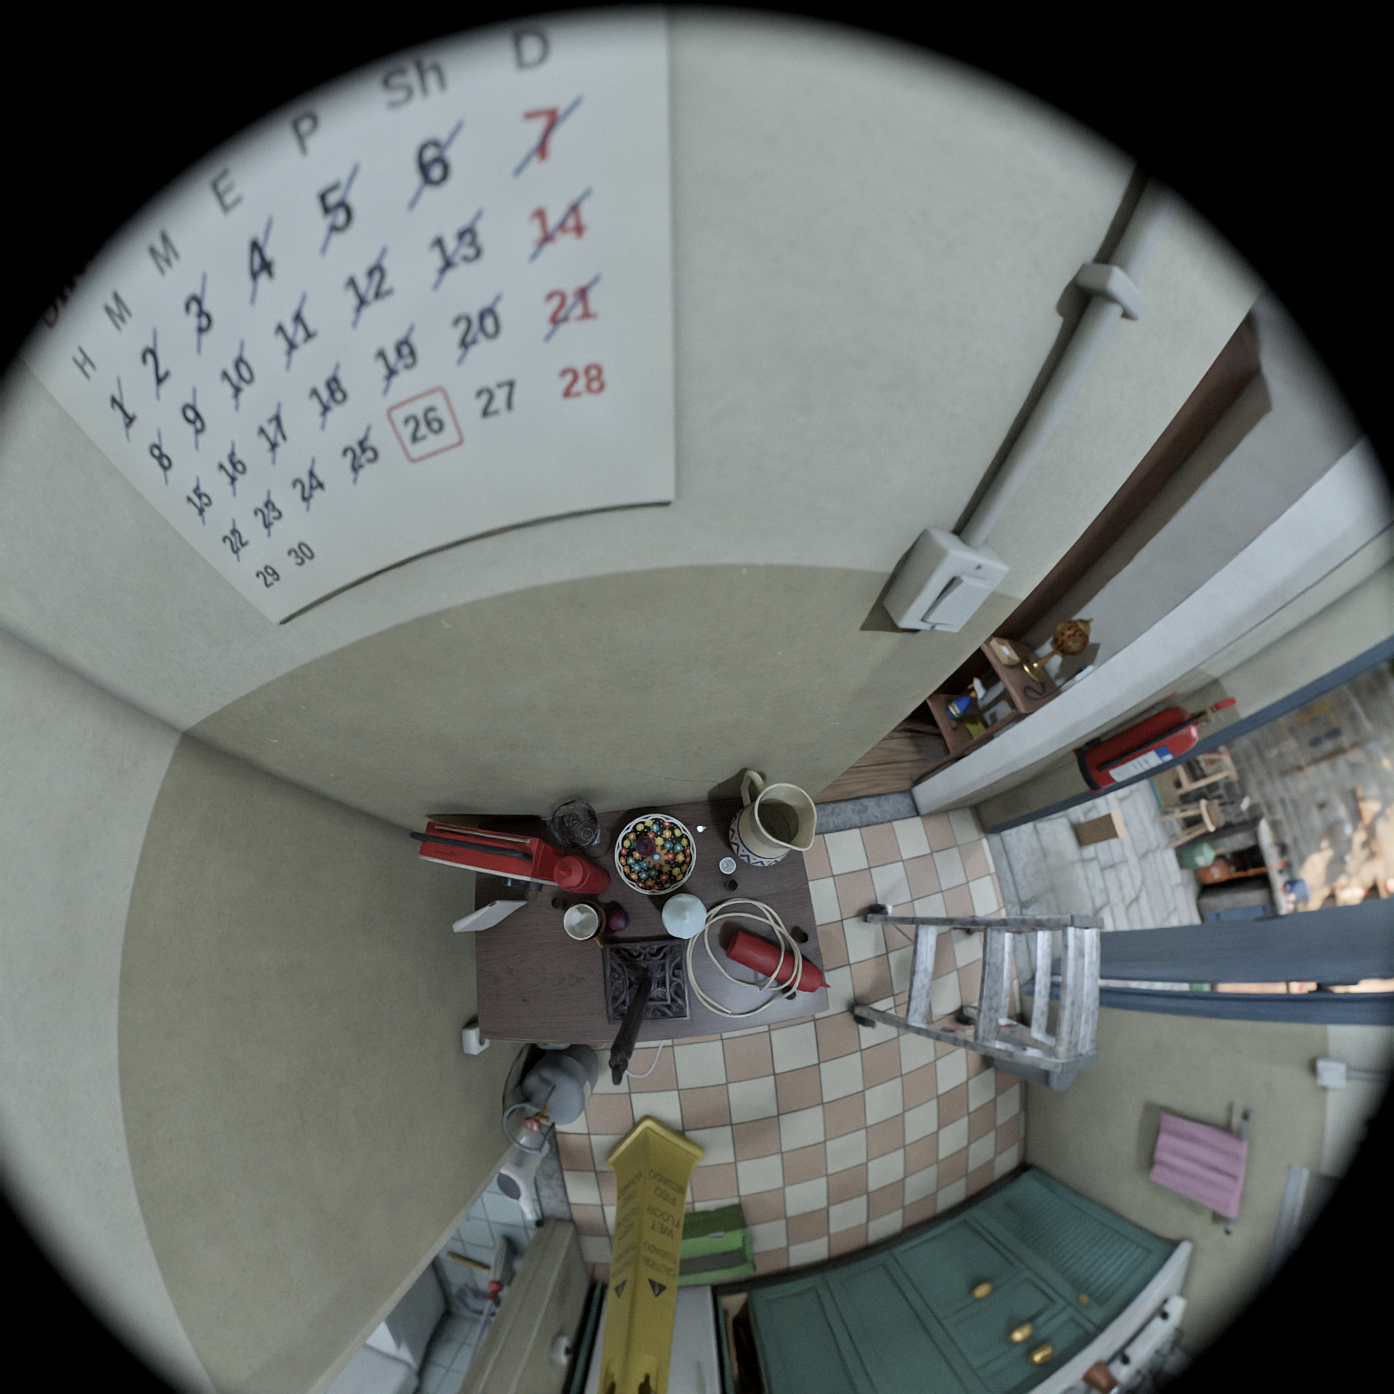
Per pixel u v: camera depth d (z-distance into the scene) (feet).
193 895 0.540
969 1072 2.848
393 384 0.179
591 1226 2.276
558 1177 2.624
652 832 1.989
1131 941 2.311
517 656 0.759
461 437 0.280
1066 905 3.624
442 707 0.888
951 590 0.504
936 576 0.495
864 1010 3.167
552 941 1.802
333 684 0.671
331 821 1.363
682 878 1.792
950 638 0.795
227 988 0.574
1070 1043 1.160
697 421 0.327
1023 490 0.327
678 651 0.825
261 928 0.821
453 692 0.836
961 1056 2.979
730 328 0.200
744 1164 2.701
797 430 0.333
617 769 1.502
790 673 0.953
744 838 1.638
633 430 0.325
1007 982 2.598
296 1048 0.777
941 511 0.426
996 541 0.458
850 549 0.543
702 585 0.633
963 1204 1.819
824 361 0.227
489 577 0.536
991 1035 1.838
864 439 0.329
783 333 0.200
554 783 1.573
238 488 0.174
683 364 0.247
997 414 0.220
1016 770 2.666
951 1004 3.325
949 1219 1.695
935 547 0.462
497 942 1.794
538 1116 2.104
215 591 0.290
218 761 0.714
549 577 0.567
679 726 1.199
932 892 4.001
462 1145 1.507
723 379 0.267
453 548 0.457
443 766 1.247
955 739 3.839
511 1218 2.241
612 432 0.324
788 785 1.456
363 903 1.504
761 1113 3.004
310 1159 0.532
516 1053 2.760
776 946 1.763
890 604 0.650
